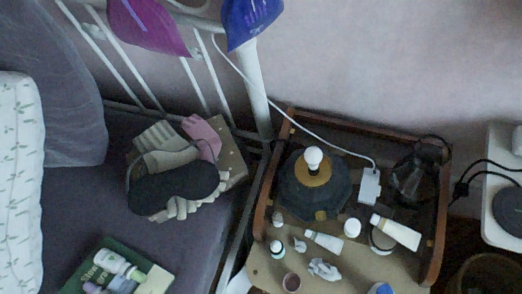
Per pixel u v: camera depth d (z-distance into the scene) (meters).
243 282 1.222
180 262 0.933
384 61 0.818
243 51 0.778
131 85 1.195
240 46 0.771
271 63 0.921
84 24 0.875
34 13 0.749
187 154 0.936
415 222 0.947
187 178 0.891
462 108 0.894
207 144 0.944
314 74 0.917
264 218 0.927
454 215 1.445
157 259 0.937
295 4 0.740
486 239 0.800
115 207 0.991
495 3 0.638
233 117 1.219
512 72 0.761
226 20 0.646
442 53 0.759
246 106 1.135
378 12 0.708
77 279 0.902
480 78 0.795
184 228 0.967
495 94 0.827
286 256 0.979
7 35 0.760
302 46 0.840
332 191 0.875
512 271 1.220
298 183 0.879
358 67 0.855
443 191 0.919
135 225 0.971
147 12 0.693
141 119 1.103
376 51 0.798
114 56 1.071
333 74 0.900
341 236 0.999
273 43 0.855
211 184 0.883
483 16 0.664
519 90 0.800
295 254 0.980
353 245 0.990
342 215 0.977
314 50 0.842
